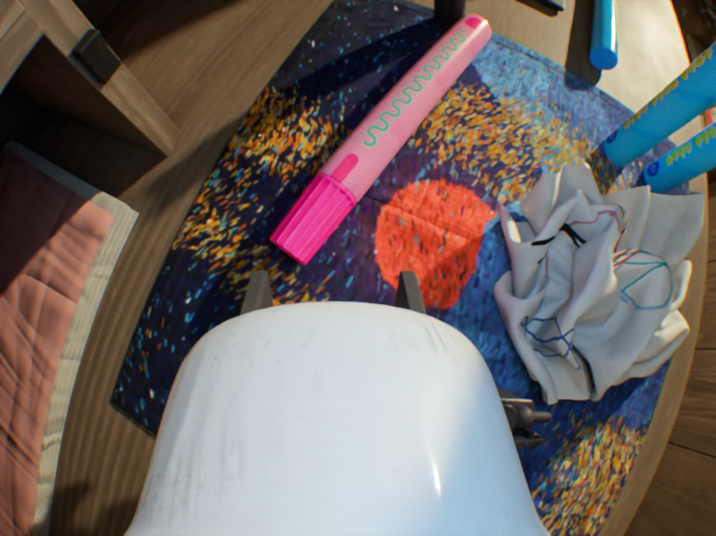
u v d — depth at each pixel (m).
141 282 0.164
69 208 0.156
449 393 0.050
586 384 0.131
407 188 0.168
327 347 0.053
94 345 0.158
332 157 0.151
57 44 0.075
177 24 0.201
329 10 0.195
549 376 0.124
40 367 0.139
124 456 0.146
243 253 0.164
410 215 0.164
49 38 0.071
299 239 0.142
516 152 0.172
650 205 0.150
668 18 0.213
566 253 0.138
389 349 0.054
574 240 0.133
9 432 0.130
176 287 0.161
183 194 0.172
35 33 0.060
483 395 0.054
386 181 0.170
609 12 0.176
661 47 0.200
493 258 0.157
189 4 0.205
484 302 0.157
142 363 0.154
